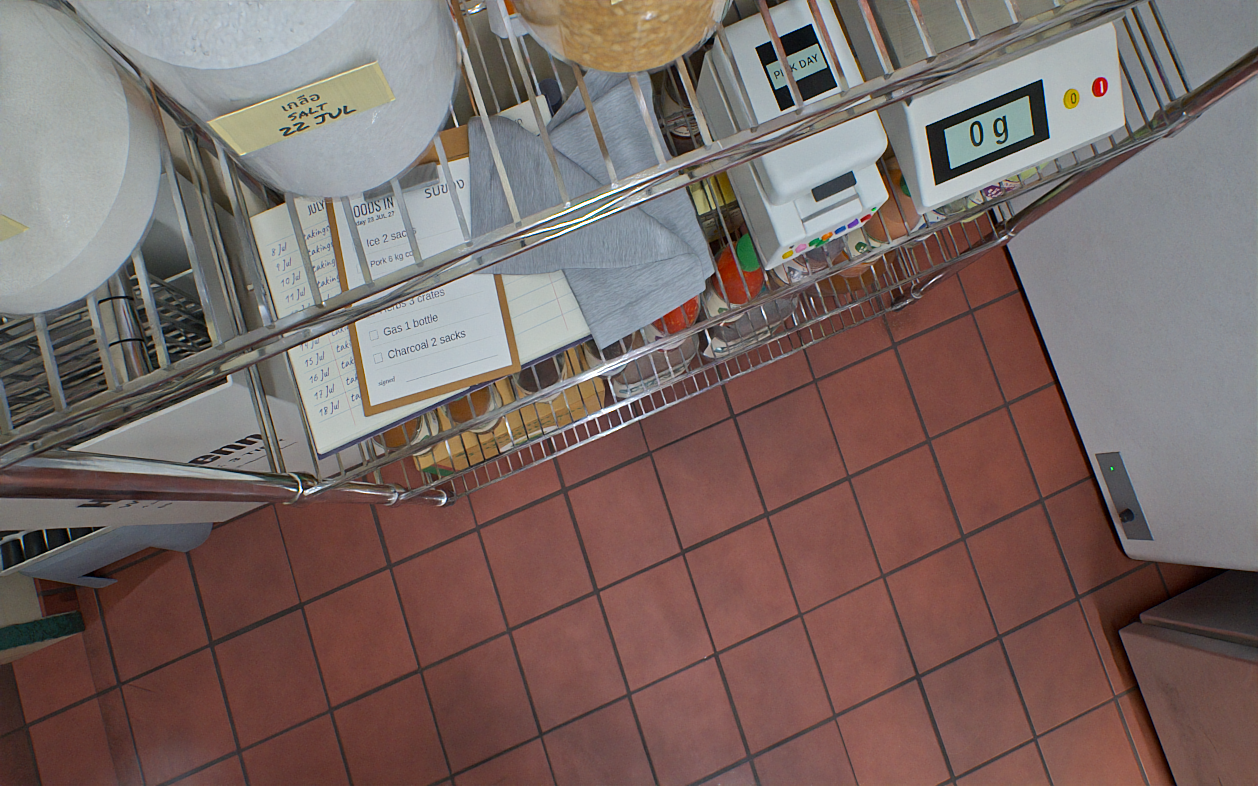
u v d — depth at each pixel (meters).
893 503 1.677
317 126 0.279
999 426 1.706
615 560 1.640
